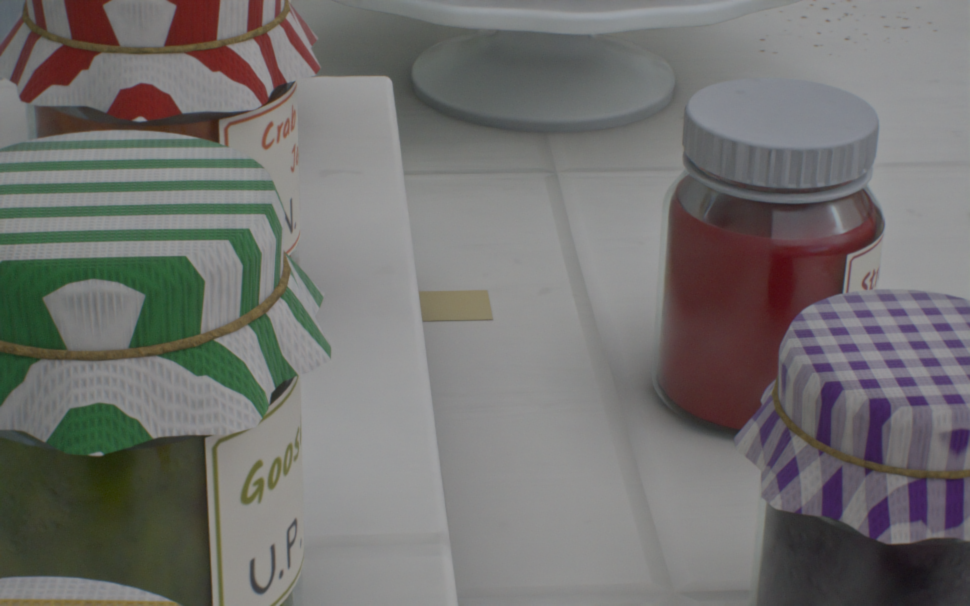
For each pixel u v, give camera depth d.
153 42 0.508
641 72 0.944
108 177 0.395
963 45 1.020
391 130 0.694
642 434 0.674
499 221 0.822
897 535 0.488
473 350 0.724
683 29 1.034
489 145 0.893
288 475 0.405
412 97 0.943
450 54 0.956
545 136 0.903
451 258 0.791
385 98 0.721
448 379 0.705
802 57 1.000
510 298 0.761
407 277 0.594
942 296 0.536
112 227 0.375
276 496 0.401
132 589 0.273
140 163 0.402
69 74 0.513
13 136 0.684
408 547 0.468
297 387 0.404
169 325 0.368
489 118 0.911
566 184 0.856
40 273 0.361
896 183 0.863
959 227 0.825
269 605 0.409
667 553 0.611
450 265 0.785
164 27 0.506
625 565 0.605
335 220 0.628
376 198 0.643
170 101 0.509
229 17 0.513
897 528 0.488
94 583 0.275
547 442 0.668
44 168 0.399
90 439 0.364
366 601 0.449
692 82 0.967
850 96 0.665
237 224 0.378
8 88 0.723
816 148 0.627
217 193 0.390
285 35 0.531
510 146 0.892
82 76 0.512
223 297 0.373
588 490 0.642
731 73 0.979
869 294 0.536
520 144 0.895
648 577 0.600
